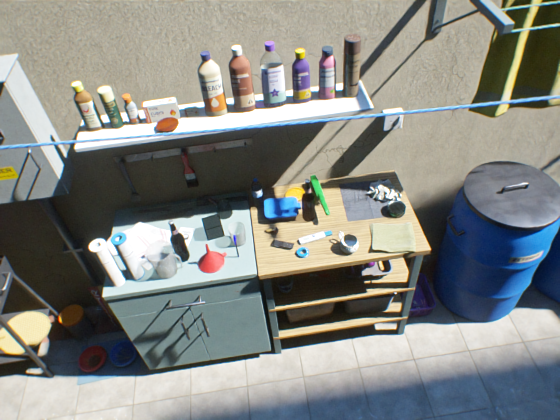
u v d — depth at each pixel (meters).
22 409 2.457
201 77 1.722
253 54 1.805
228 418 2.351
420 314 2.647
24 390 2.529
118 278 1.938
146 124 1.845
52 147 1.886
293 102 1.879
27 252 2.438
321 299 2.242
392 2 1.730
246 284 2.022
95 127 1.822
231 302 2.108
